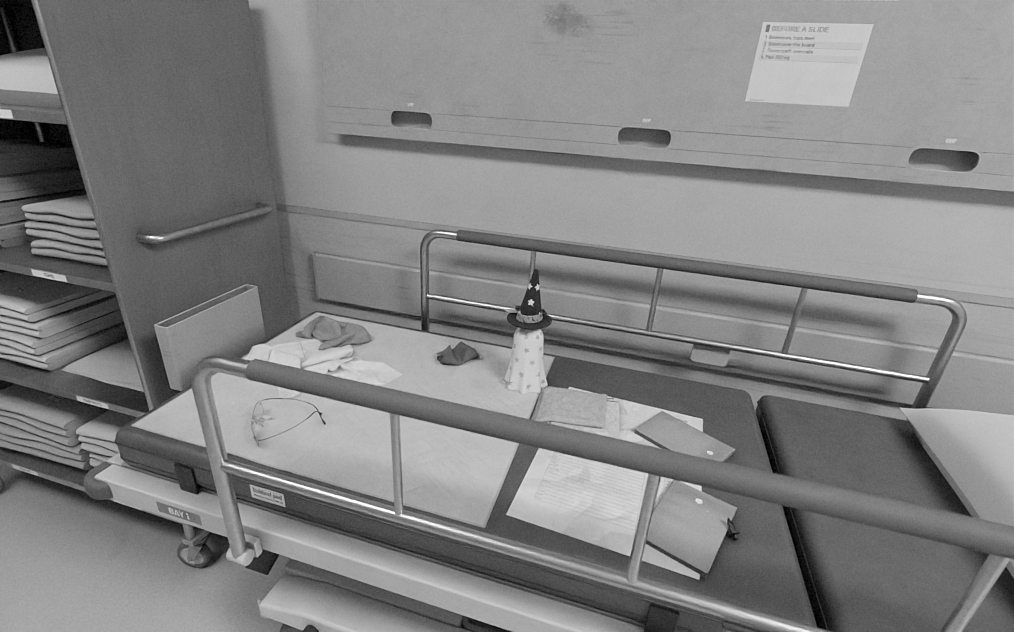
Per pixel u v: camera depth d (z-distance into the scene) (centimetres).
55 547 154.5
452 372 119.6
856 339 121.6
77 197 131.2
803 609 68.1
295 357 116.9
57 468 157.7
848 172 107.6
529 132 123.7
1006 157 99.1
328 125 138.6
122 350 154.9
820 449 100.0
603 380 120.0
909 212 110.7
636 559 59.9
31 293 144.3
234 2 126.2
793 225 118.3
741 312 129.3
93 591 142.1
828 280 111.0
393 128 133.5
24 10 151.5
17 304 137.9
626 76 113.1
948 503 88.0
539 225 136.3
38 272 118.9
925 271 114.1
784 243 120.4
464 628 104.9
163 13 109.3
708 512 81.9
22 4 141.7
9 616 134.5
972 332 115.8
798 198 115.9
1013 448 85.8
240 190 138.0
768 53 104.0
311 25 133.4
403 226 147.9
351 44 128.5
